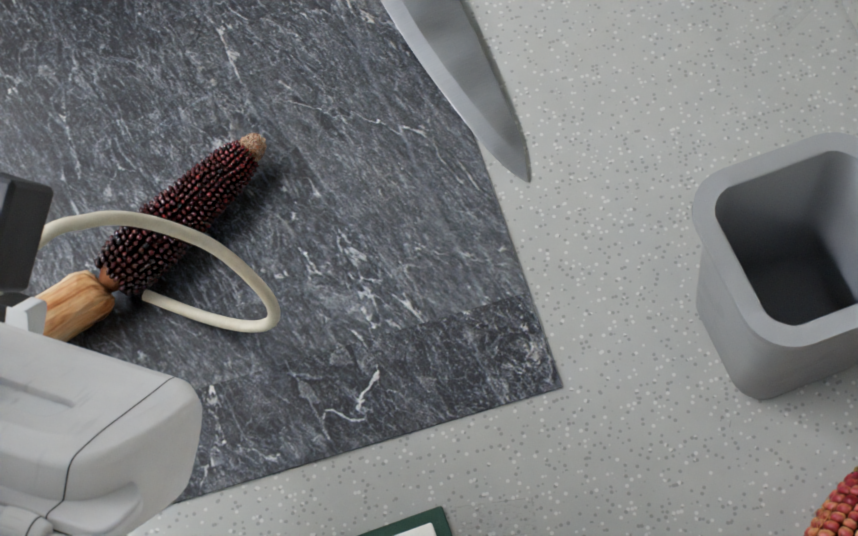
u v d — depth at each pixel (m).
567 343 0.649
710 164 0.685
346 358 0.651
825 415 0.628
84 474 0.392
